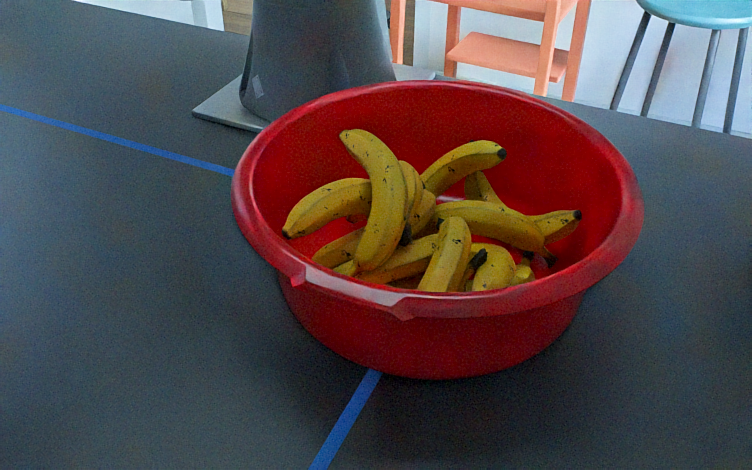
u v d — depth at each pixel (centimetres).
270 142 76.8
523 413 66.0
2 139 103.2
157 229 87.1
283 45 100.3
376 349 65.2
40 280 79.8
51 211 89.8
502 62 205.5
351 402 66.8
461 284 70.0
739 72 189.0
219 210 90.1
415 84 86.5
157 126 106.3
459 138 88.9
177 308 76.4
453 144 89.4
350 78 102.6
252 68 105.5
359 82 103.5
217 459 62.0
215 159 99.4
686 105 244.6
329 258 74.5
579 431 64.5
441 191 86.4
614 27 240.5
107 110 110.0
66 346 72.1
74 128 105.7
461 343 63.0
